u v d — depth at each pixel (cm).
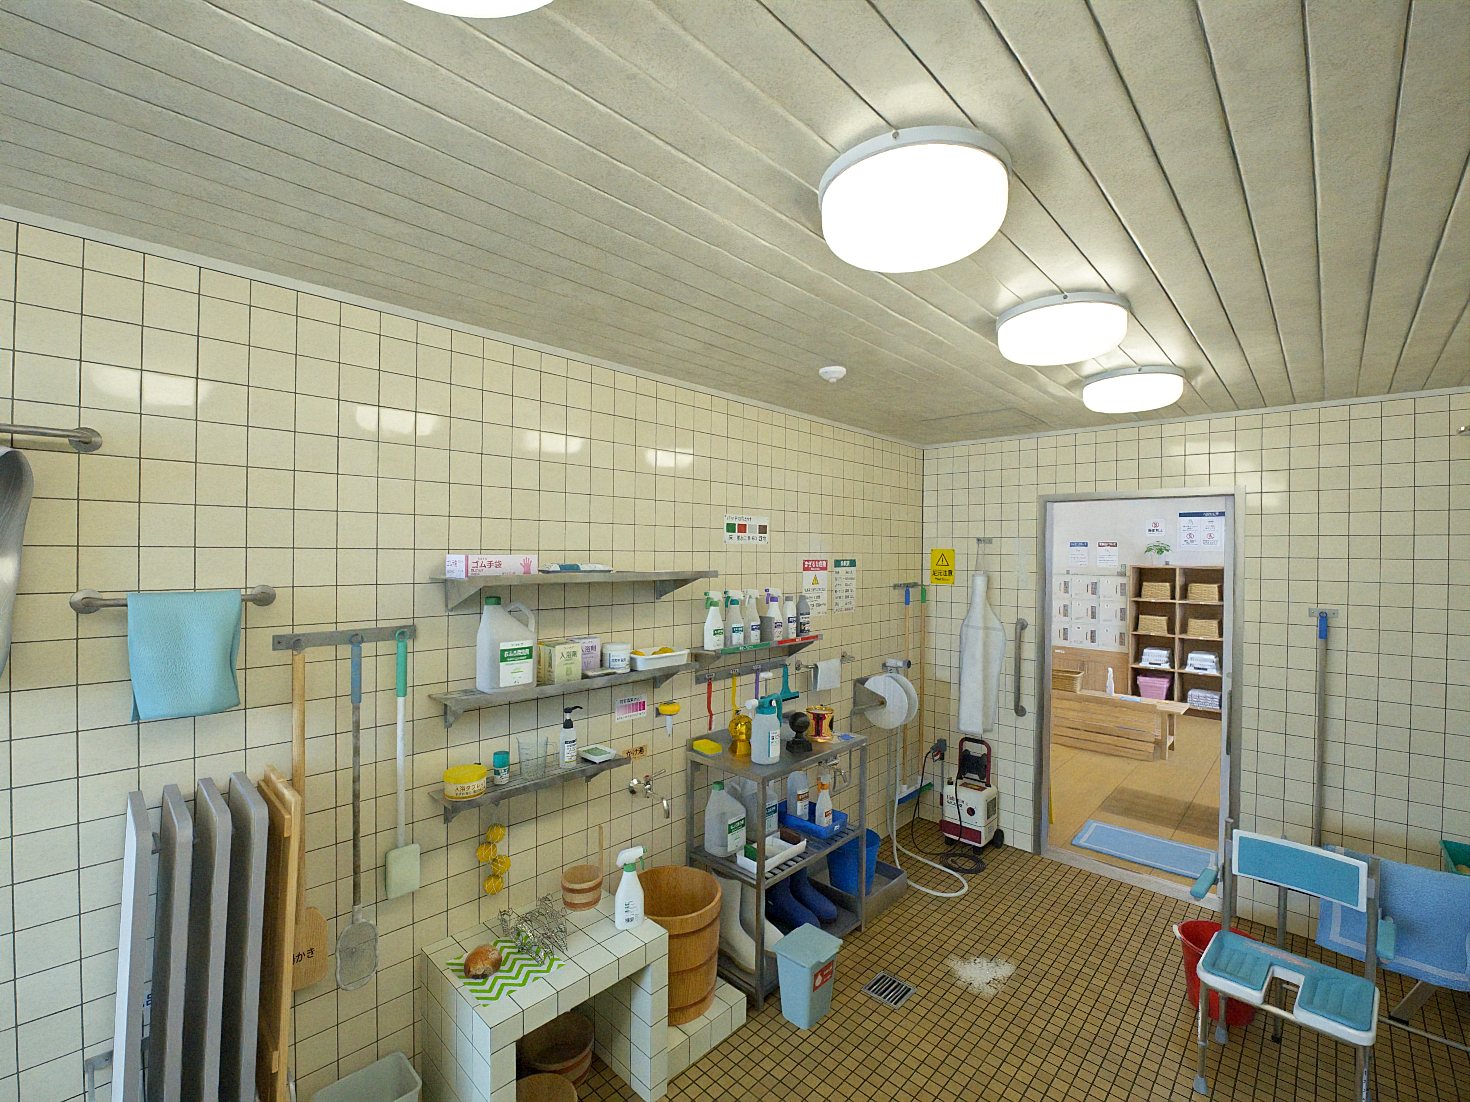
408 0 66.3
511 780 197.9
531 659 195.0
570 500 221.6
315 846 166.5
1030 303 170.9
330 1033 168.8
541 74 90.6
